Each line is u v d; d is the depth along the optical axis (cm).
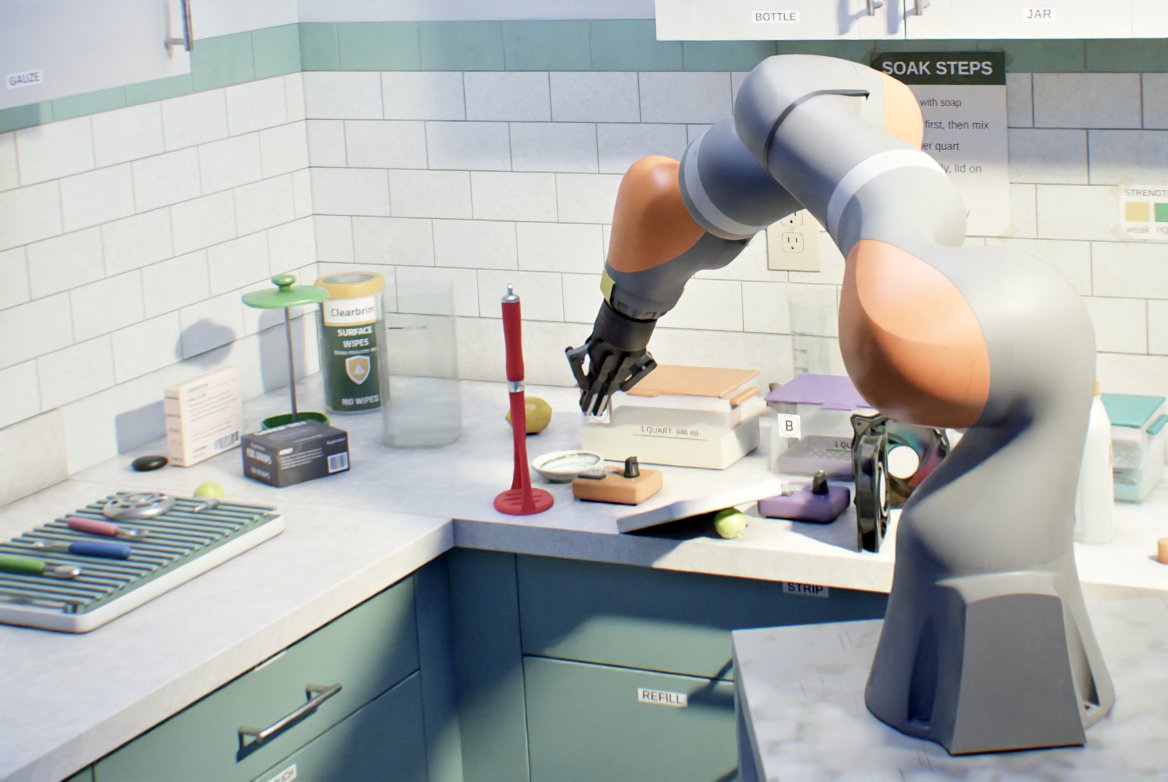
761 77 238.3
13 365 296.9
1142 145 299.4
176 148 326.9
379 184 352.3
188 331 330.0
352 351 330.5
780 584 265.2
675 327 333.8
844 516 271.8
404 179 350.2
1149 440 276.0
